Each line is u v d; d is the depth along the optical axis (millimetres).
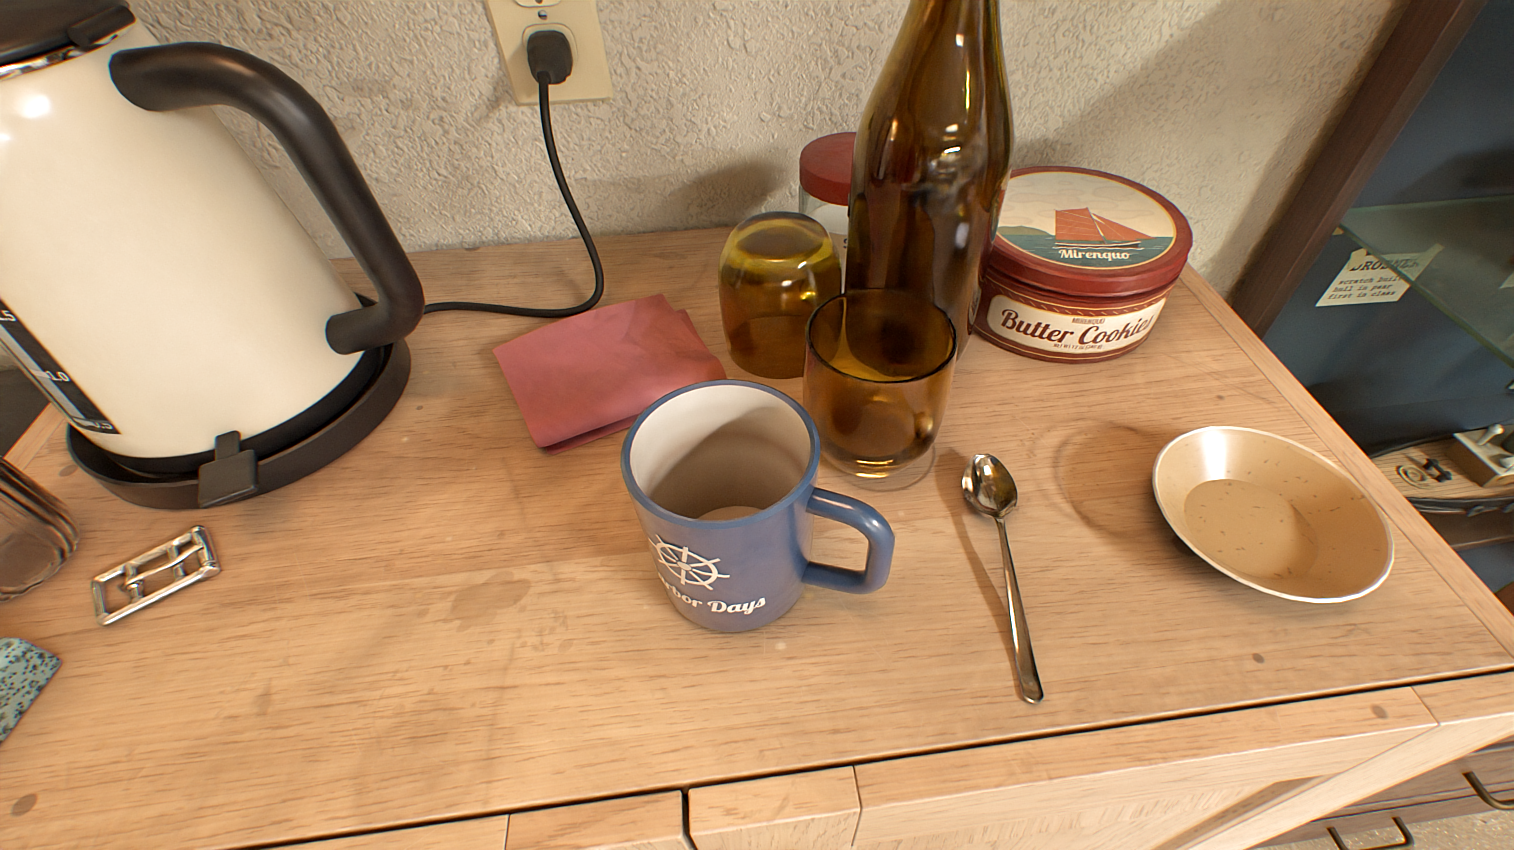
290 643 326
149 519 376
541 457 403
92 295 303
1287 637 322
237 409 360
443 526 370
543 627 330
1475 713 300
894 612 333
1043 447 403
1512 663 313
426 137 500
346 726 300
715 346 468
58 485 393
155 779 286
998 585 342
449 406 432
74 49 270
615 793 283
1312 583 327
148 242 306
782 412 303
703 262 535
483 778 285
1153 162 592
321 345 385
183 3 423
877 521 272
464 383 446
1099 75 530
